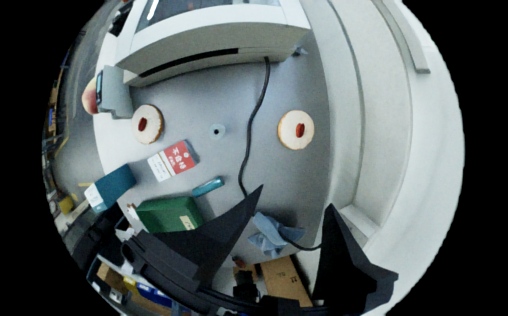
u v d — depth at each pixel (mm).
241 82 203
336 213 76
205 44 108
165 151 197
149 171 210
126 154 192
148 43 67
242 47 135
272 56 168
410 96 63
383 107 107
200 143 217
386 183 115
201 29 79
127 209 218
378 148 129
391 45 51
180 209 237
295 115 218
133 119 169
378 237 124
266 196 264
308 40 195
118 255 479
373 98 120
